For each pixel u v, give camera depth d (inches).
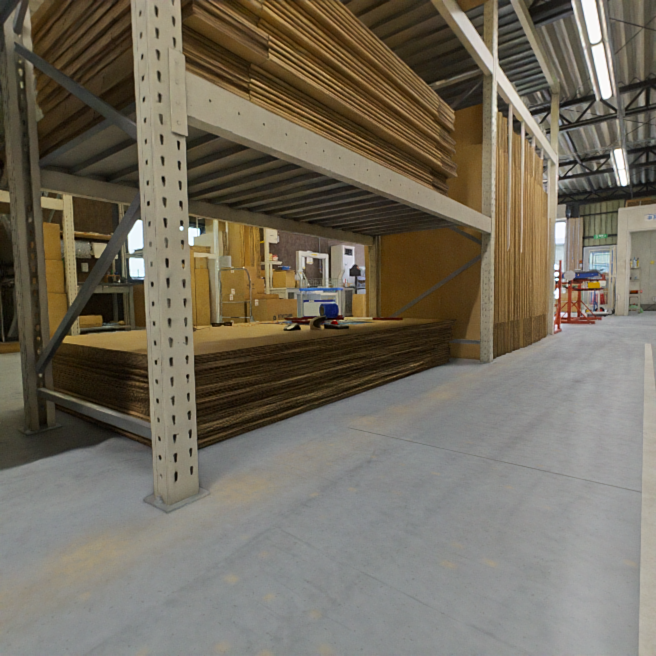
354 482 46.64
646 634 25.20
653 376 103.13
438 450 55.93
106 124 52.03
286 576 31.03
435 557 33.00
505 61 182.35
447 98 143.62
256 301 194.01
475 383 98.36
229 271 201.23
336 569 31.73
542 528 36.85
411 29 104.61
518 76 195.02
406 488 44.98
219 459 54.01
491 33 119.99
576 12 126.21
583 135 345.80
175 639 25.42
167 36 39.75
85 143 57.00
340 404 80.94
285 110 61.08
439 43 111.18
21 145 66.52
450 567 31.75
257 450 57.01
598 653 23.95
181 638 25.49
